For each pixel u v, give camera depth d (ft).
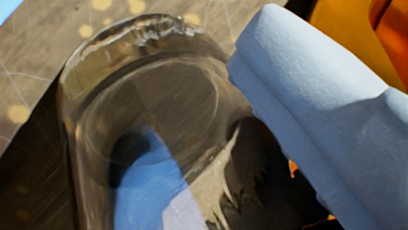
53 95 0.383
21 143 0.396
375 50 0.344
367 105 0.194
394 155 0.178
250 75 0.252
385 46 0.435
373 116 0.190
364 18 0.354
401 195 0.170
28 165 0.410
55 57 0.366
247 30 0.264
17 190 0.421
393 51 0.428
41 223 0.450
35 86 0.373
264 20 0.258
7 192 0.418
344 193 0.191
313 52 0.231
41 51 0.360
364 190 0.181
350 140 0.193
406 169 0.172
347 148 0.192
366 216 0.181
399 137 0.179
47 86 0.377
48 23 0.350
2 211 0.428
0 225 0.435
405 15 0.420
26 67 0.362
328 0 0.381
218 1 0.386
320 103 0.213
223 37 0.406
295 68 0.230
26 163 0.409
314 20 0.391
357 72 0.237
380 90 0.239
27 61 0.360
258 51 0.250
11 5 0.290
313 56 0.229
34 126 0.392
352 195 0.188
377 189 0.177
